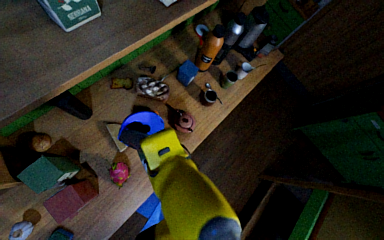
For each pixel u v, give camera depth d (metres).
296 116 2.221
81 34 0.326
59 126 0.626
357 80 1.695
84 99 0.673
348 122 1.572
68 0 0.275
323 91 2.018
